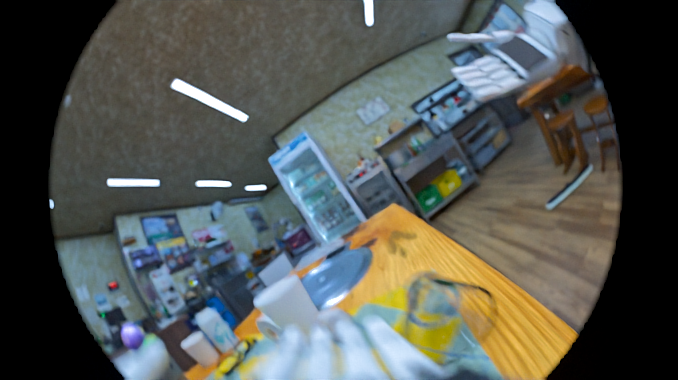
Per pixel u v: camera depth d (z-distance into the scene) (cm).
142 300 93.5
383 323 9.0
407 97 251.1
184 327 82.5
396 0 122.6
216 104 147.6
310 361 5.3
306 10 106.2
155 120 102.2
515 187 109.8
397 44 219.3
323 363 5.1
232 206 422.1
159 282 115.3
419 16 160.9
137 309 92.8
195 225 277.9
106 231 101.8
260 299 24.0
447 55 230.5
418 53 244.3
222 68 117.7
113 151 71.8
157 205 198.7
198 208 306.1
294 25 118.3
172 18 39.9
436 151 191.8
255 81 160.9
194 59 87.8
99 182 65.5
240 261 295.7
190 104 124.8
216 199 354.0
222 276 261.5
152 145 119.5
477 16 144.3
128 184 116.3
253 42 113.1
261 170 386.6
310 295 42.7
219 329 27.0
